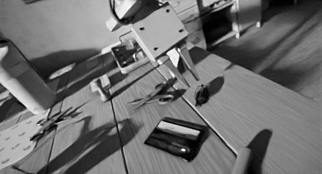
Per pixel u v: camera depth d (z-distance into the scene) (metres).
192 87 0.438
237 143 0.282
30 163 0.418
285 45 1.702
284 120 0.286
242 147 0.260
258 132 0.285
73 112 0.539
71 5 1.790
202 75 0.465
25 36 1.762
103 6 1.896
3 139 0.552
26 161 0.429
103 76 0.638
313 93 1.175
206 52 0.557
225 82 0.411
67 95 0.655
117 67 0.708
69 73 0.858
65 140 0.442
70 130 0.469
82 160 0.368
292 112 0.293
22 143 0.496
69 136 0.449
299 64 1.434
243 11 1.978
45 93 0.609
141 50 0.611
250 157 0.247
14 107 0.739
